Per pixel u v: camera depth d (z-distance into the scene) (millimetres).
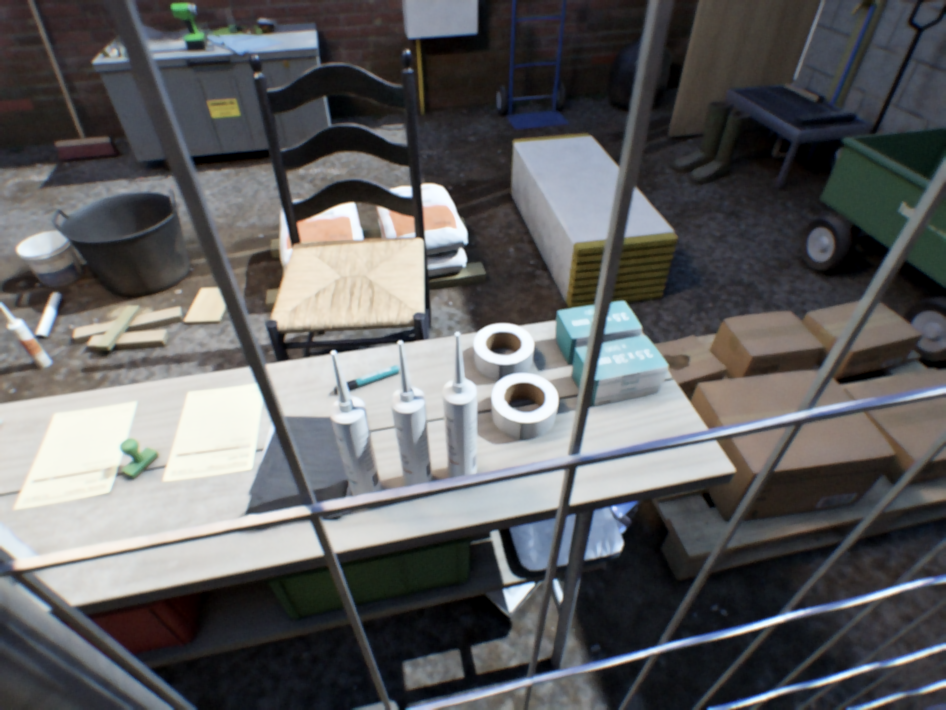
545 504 900
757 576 1572
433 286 2576
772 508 1510
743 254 2774
